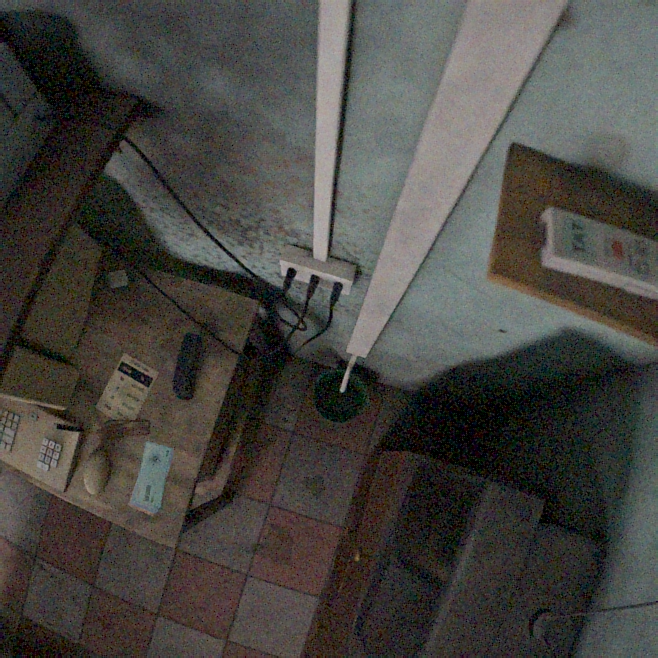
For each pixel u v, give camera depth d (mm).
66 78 449
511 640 555
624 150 332
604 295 345
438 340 1024
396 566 755
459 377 1282
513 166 371
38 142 433
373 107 400
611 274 329
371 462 1397
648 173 343
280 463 1620
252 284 1051
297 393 1689
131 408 907
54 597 1417
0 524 1467
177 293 978
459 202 507
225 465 1510
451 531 620
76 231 738
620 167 353
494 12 221
